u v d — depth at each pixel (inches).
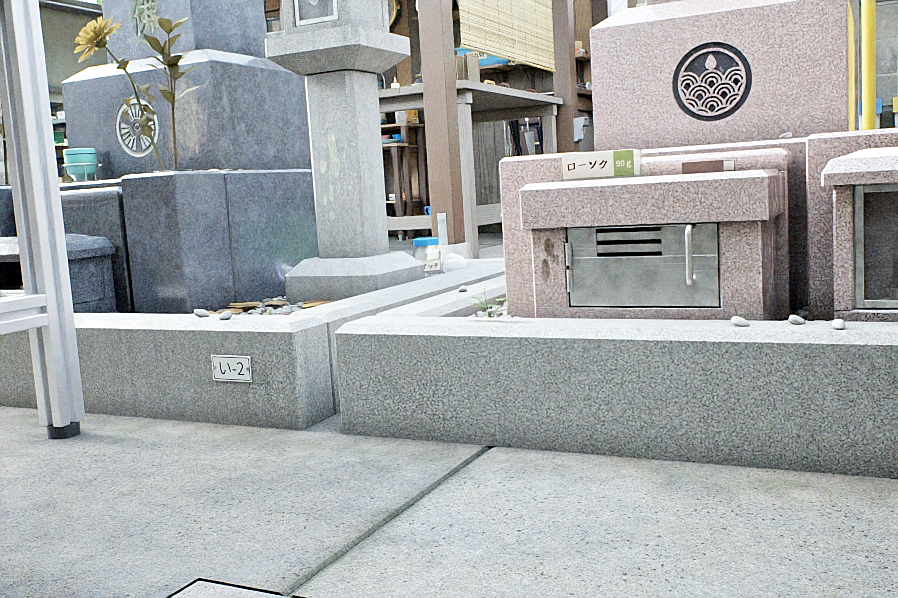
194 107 74.94
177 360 55.05
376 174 71.22
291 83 83.77
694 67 57.96
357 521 36.74
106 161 80.21
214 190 68.61
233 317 55.20
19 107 50.45
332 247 70.59
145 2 79.17
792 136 55.77
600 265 46.26
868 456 38.17
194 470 45.12
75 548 35.70
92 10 252.34
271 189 75.00
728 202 42.52
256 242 73.19
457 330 46.40
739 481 38.68
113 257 69.70
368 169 70.12
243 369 52.72
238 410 53.42
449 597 29.43
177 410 55.62
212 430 52.78
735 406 40.37
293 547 34.43
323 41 66.01
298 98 84.77
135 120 78.03
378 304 59.70
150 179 65.87
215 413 54.26
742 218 42.33
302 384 51.63
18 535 37.53
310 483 41.96
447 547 33.53
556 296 47.44
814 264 47.54
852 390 38.10
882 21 200.66
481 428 46.29
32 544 36.41
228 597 30.44
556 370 44.00
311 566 32.57
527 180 54.07
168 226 65.72
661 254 49.39
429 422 47.63
